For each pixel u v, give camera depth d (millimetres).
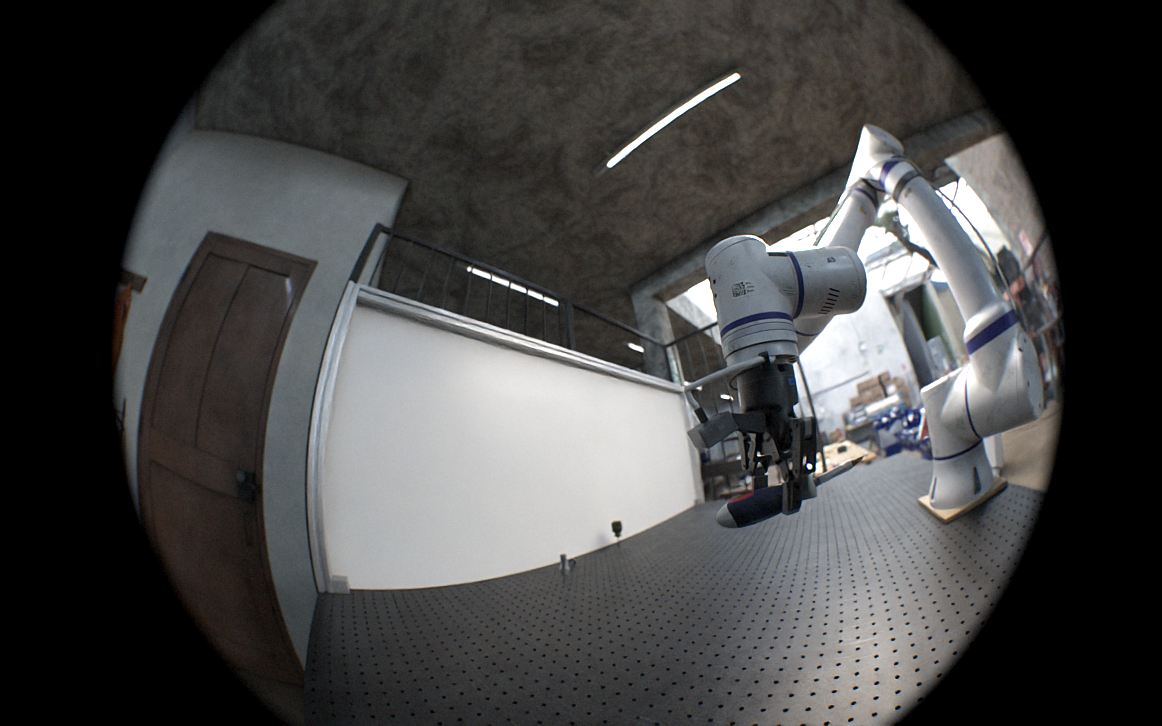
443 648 229
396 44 506
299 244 795
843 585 215
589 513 930
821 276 249
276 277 692
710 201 1879
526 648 270
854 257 232
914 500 294
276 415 599
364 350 579
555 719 113
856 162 344
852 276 232
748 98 1012
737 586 388
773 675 114
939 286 4277
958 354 3402
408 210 1629
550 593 507
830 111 872
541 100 1105
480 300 2851
